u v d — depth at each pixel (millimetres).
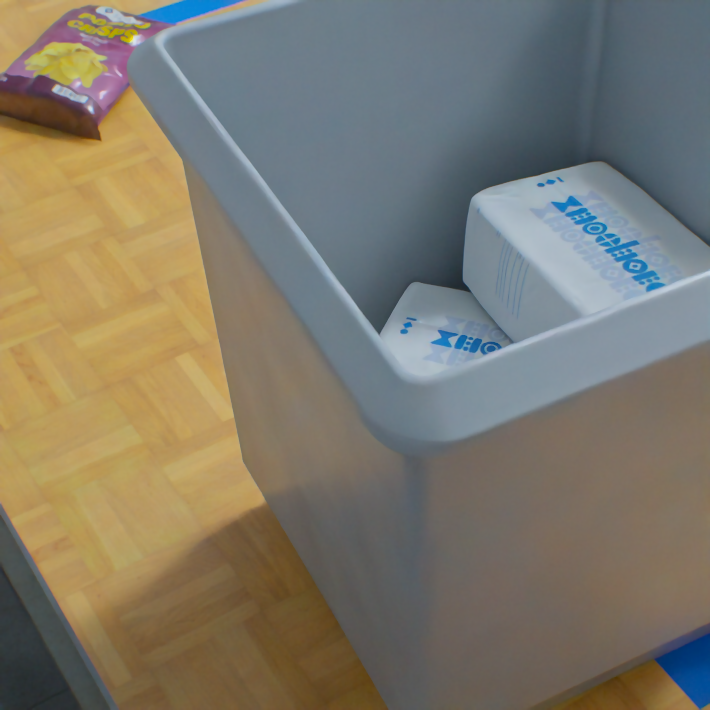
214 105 733
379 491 614
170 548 899
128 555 896
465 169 841
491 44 794
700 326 550
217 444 963
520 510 615
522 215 792
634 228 780
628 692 815
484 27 784
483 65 800
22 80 1232
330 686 823
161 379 1010
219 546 899
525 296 772
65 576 885
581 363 533
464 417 516
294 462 757
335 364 543
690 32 744
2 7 1395
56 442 968
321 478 712
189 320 1055
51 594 884
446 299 847
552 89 836
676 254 764
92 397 999
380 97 779
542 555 652
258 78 736
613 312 541
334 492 696
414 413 515
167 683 826
